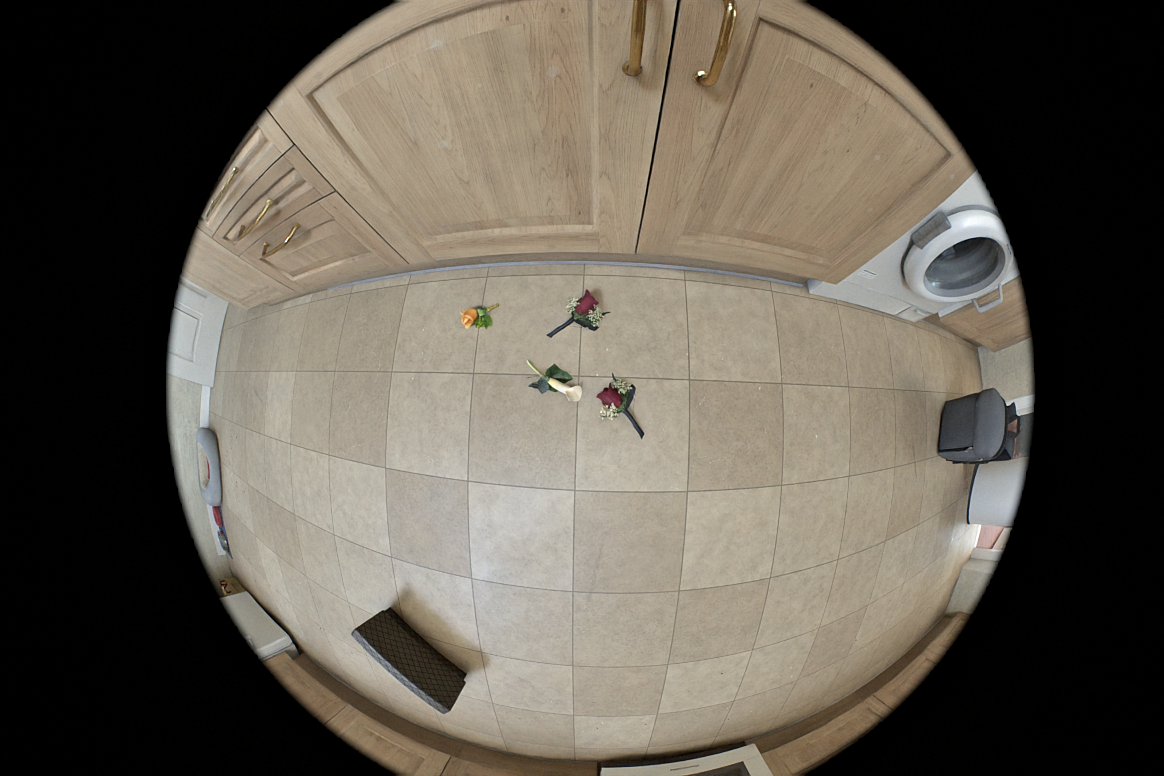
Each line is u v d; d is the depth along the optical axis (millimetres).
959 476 630
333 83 104
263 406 683
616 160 340
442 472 663
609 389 652
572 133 297
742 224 448
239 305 527
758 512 648
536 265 739
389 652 417
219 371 710
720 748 467
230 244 241
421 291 733
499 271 738
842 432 674
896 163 189
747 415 683
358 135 214
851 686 494
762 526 642
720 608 610
